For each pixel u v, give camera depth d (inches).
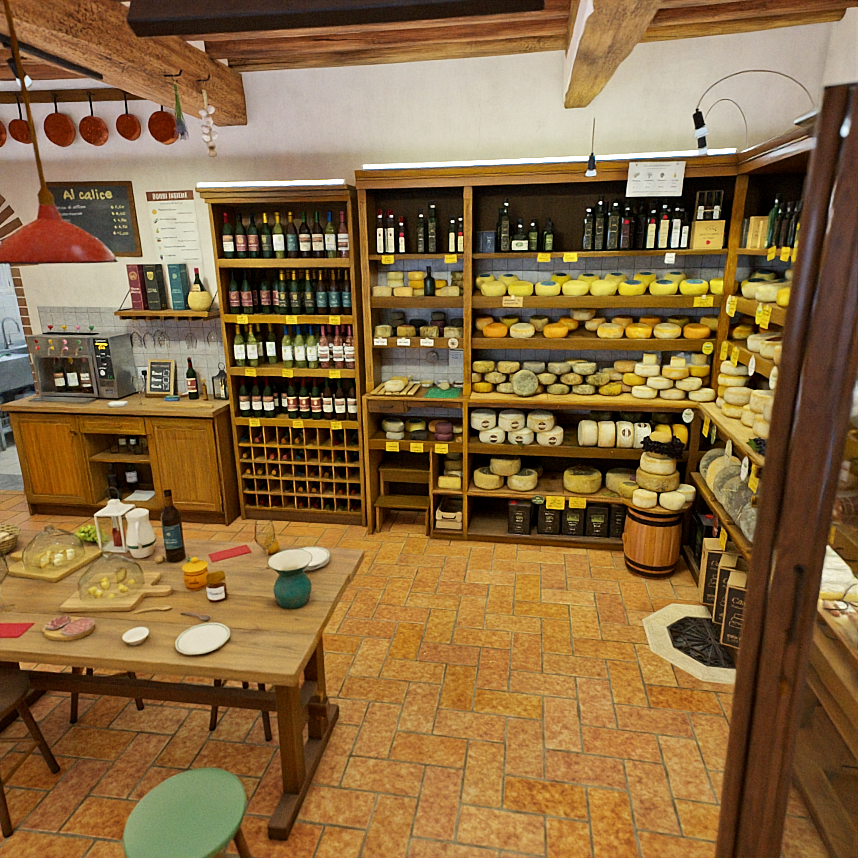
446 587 148.49
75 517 191.30
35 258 74.07
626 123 153.58
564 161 143.67
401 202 166.69
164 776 97.68
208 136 143.58
